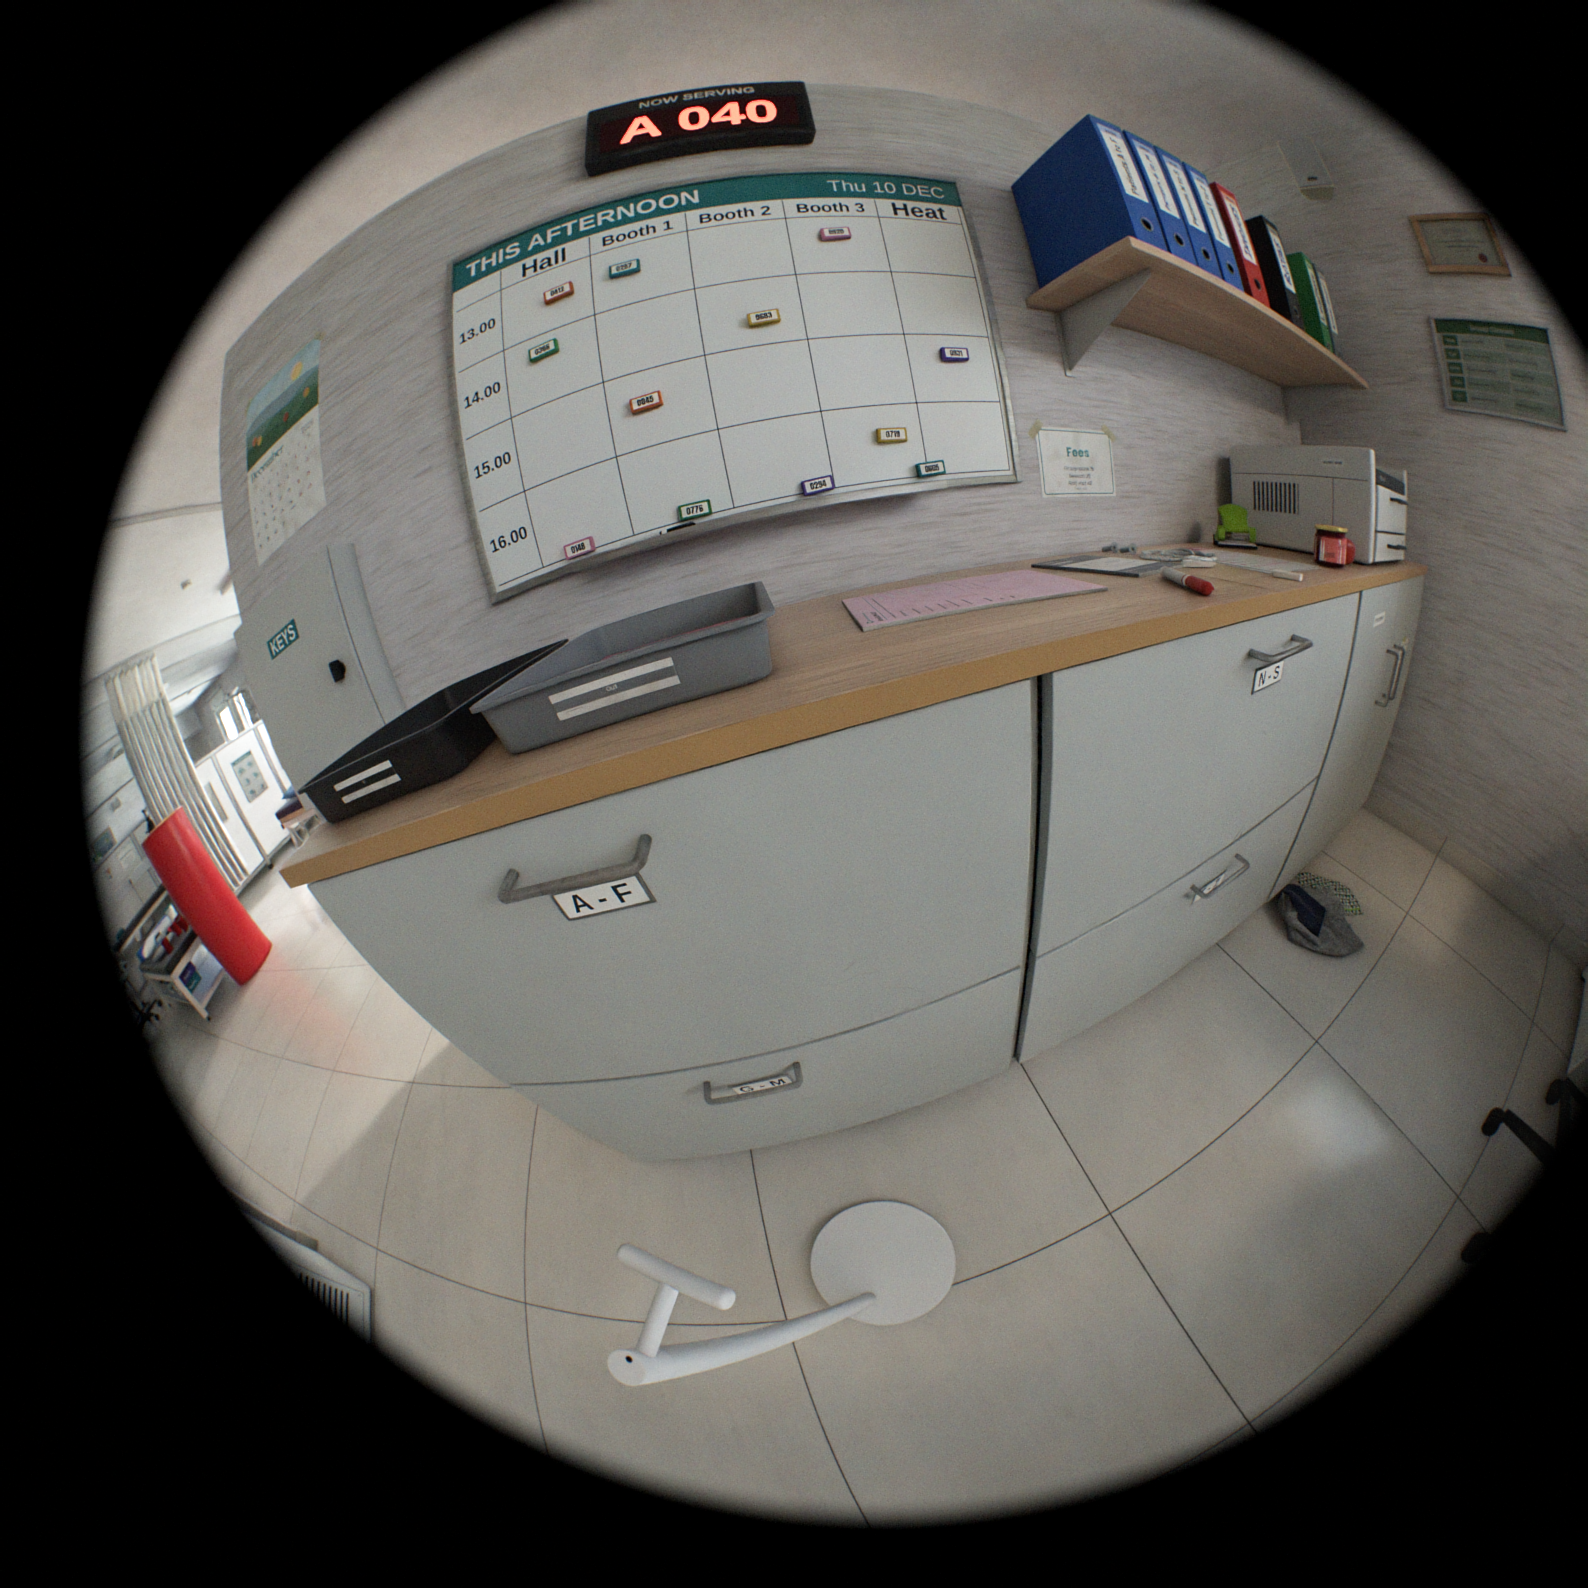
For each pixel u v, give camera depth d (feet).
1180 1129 1.716
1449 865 2.198
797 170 1.231
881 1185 1.859
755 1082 1.577
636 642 2.007
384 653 1.672
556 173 0.789
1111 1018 2.610
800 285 1.640
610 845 0.972
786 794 1.059
